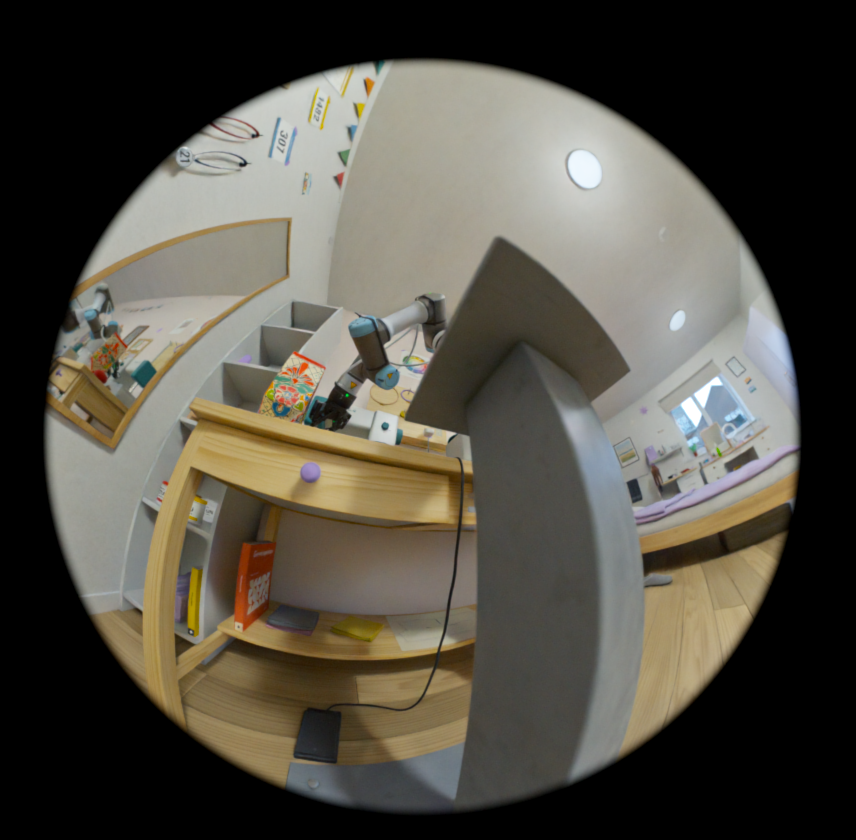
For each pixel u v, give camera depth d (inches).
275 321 32.75
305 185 12.74
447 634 17.05
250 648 8.71
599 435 4.24
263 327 28.62
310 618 14.81
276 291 28.44
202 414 8.09
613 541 2.20
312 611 16.84
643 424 82.91
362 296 58.88
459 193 26.02
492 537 4.67
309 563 23.84
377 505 11.48
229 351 21.98
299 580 21.58
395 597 26.04
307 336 32.69
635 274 28.43
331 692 7.34
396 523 19.28
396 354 59.01
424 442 42.46
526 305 4.16
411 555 31.30
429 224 36.03
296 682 6.99
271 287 26.03
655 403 73.26
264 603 13.51
